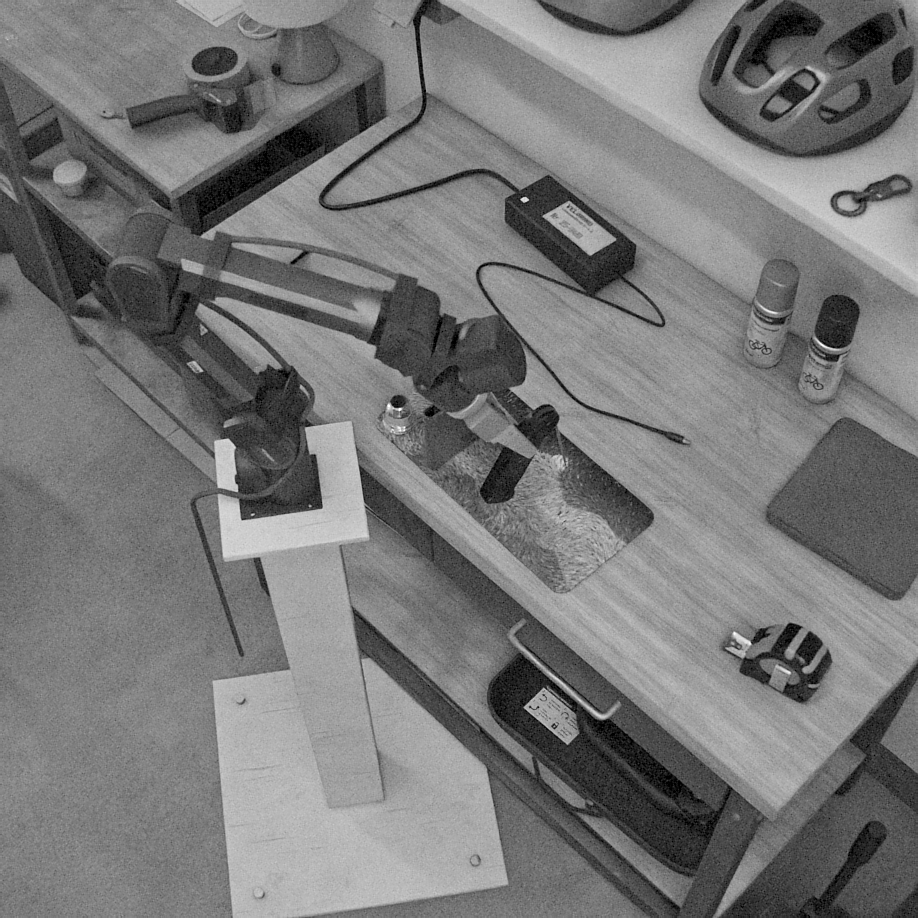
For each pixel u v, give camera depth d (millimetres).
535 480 1674
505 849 2326
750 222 1747
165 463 2831
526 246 1910
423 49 2070
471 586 1748
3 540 2733
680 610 1565
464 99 2072
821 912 2047
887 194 1233
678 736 1502
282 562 1687
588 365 1781
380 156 2031
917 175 1260
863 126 1258
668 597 1576
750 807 1531
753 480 1666
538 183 1909
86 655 2573
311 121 2489
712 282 1860
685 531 1627
